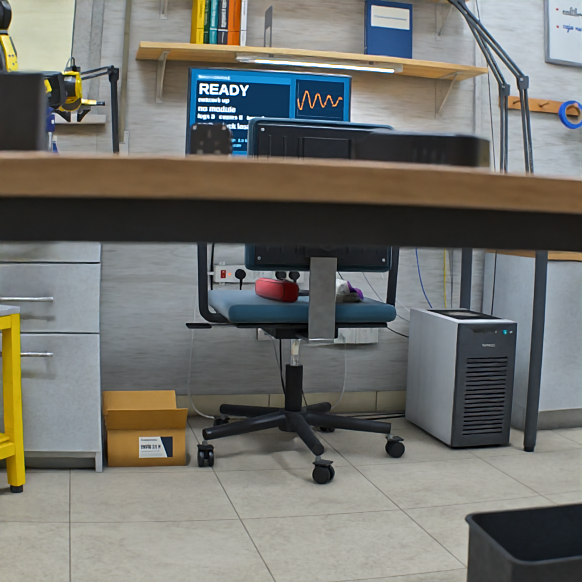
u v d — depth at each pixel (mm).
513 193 690
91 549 1776
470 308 3304
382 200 666
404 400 3263
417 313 2988
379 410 3242
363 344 3214
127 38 2903
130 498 2138
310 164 649
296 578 1682
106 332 2990
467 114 3235
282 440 2783
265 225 772
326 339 2330
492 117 3261
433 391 2841
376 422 2600
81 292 2277
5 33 1905
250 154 2269
